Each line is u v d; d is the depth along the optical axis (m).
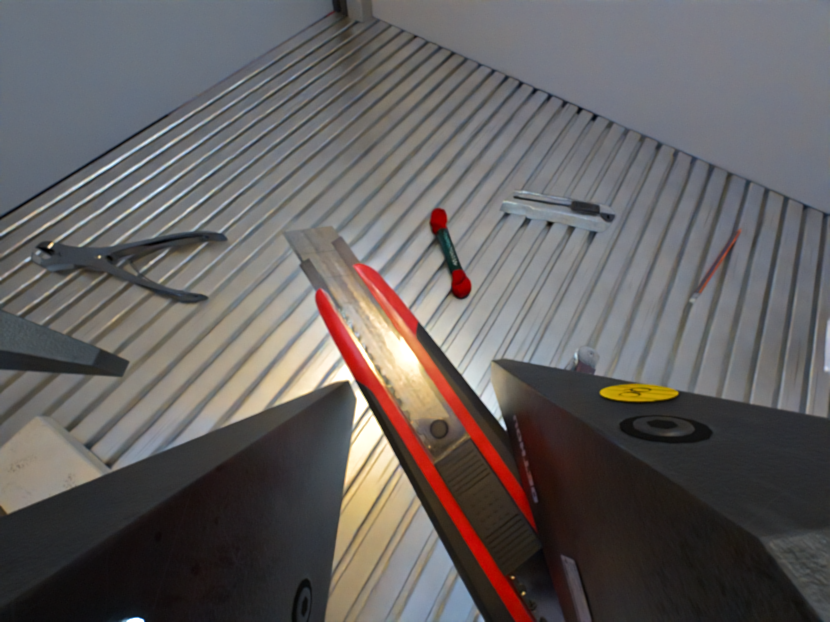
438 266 0.440
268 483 0.054
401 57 0.633
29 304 0.383
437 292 0.423
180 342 0.375
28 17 0.367
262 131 0.525
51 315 0.380
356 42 0.644
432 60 0.635
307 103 0.568
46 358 0.078
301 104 0.559
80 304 0.387
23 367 0.087
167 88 0.510
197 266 0.417
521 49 0.583
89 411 0.347
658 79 0.512
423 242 0.455
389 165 0.512
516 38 0.574
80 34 0.406
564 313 0.422
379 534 0.311
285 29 0.620
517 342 0.401
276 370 0.369
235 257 0.426
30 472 0.302
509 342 0.414
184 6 0.476
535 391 0.060
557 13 0.518
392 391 0.102
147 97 0.495
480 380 0.379
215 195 0.476
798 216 0.521
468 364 0.387
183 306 0.394
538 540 0.084
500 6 0.552
